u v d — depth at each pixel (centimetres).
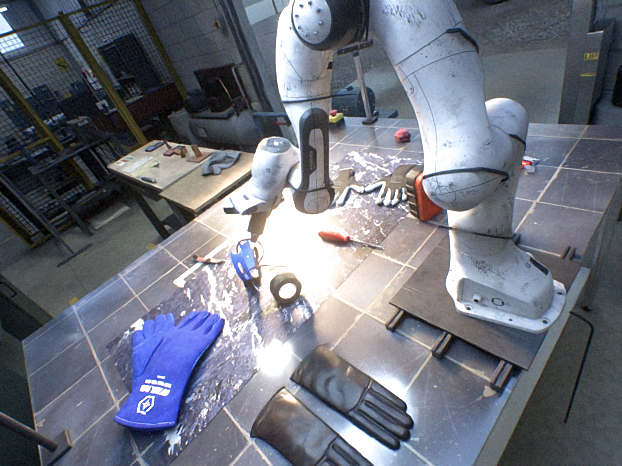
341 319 83.5
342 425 64.3
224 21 348.3
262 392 74.8
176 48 445.2
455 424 58.7
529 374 119.7
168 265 127.4
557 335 126.9
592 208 86.1
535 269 65.1
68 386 94.7
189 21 389.8
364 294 87.4
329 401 66.7
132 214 406.2
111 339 104.5
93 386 91.7
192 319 97.1
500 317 67.5
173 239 142.0
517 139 53.6
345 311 85.0
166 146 263.0
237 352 85.4
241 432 69.3
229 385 78.7
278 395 71.8
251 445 66.7
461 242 64.8
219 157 194.7
